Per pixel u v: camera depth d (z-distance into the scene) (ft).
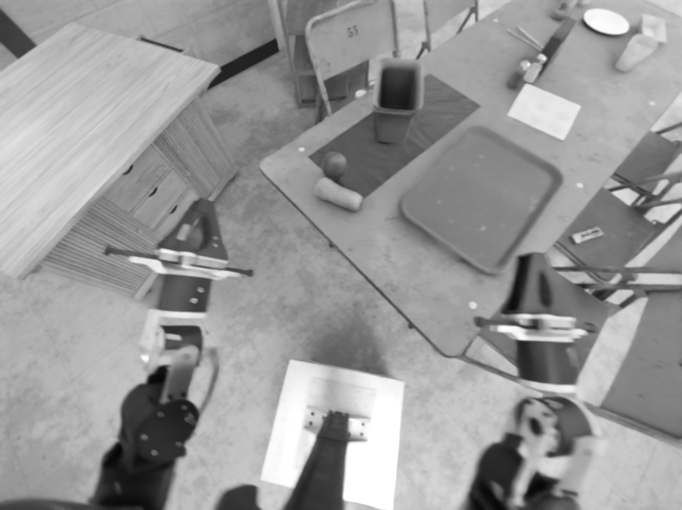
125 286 4.085
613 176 3.735
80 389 4.023
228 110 6.299
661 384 2.034
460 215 2.386
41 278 4.706
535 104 2.927
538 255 1.078
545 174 2.561
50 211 2.491
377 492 2.332
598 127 2.816
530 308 1.000
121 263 3.880
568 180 2.548
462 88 3.043
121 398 3.979
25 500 0.548
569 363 0.927
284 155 2.666
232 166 5.258
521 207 2.418
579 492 3.535
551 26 3.524
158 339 0.986
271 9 6.309
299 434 2.501
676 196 5.364
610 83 3.088
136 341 4.296
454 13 4.347
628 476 3.597
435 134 2.768
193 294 1.074
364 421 2.495
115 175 2.682
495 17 3.598
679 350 2.117
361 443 2.362
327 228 2.350
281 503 3.505
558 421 0.871
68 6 4.202
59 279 4.699
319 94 3.905
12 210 2.497
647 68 3.200
